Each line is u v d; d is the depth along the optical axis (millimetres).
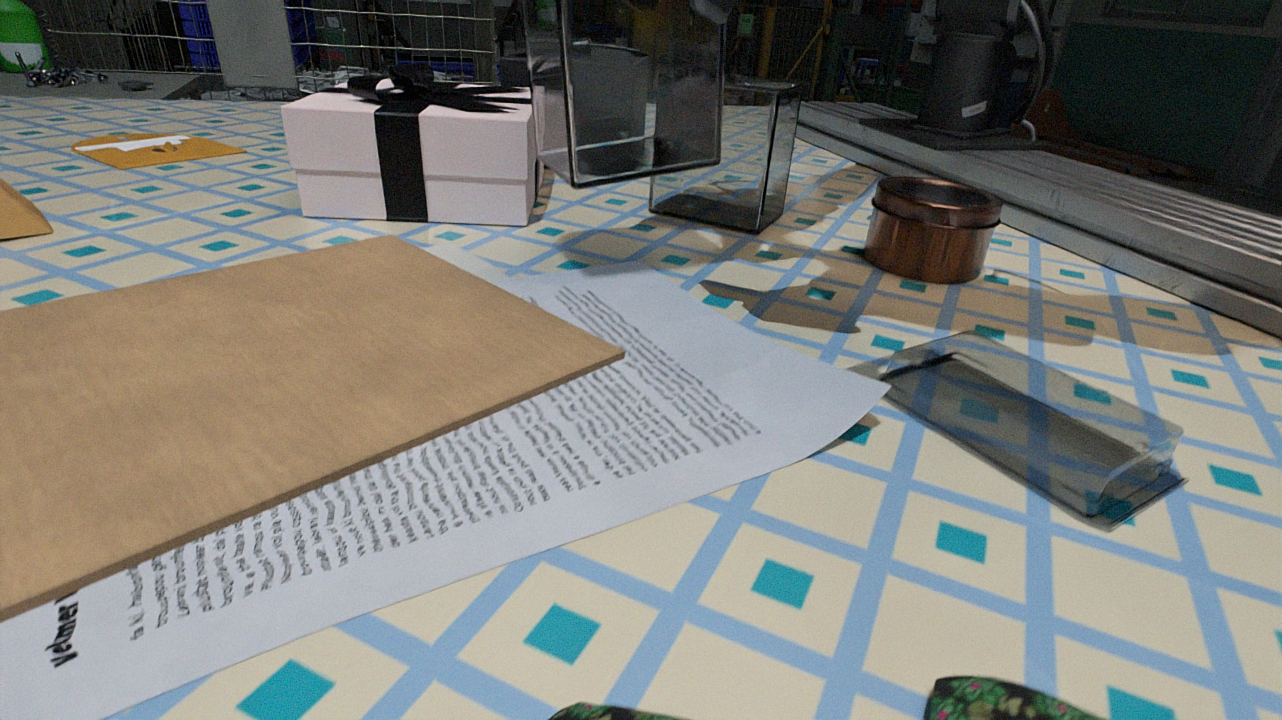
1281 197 4356
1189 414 316
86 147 588
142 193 493
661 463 255
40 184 495
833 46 5102
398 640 181
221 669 170
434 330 326
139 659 170
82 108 729
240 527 211
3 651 169
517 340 323
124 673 167
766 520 232
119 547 196
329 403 266
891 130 687
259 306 336
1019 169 584
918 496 249
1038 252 516
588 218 511
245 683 167
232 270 374
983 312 405
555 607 194
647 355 327
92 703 160
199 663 170
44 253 387
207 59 3225
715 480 248
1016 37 5959
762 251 473
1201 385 342
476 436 261
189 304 333
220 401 262
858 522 235
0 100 735
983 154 630
